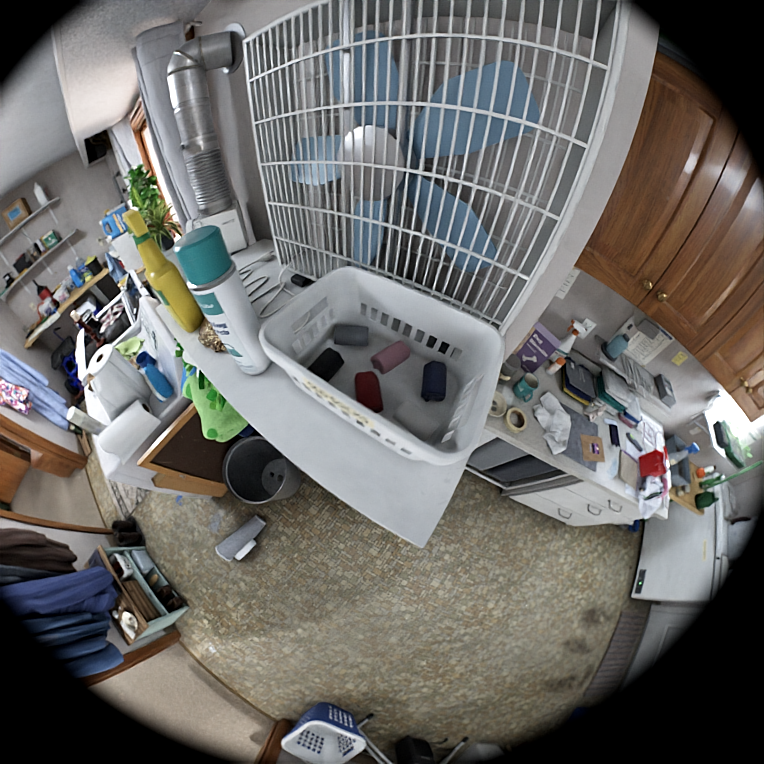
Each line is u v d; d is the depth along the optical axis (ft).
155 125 1.201
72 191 3.294
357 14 0.351
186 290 1.215
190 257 0.608
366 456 0.924
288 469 3.394
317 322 1.182
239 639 1.812
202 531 3.374
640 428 1.934
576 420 2.346
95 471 3.546
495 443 3.192
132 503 3.332
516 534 3.311
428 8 0.265
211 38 0.550
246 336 0.966
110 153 3.221
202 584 2.538
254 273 1.835
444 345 1.249
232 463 3.390
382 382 1.151
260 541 3.452
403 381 1.154
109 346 1.861
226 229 1.895
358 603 2.682
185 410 2.405
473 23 0.278
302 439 0.969
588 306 2.383
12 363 1.865
